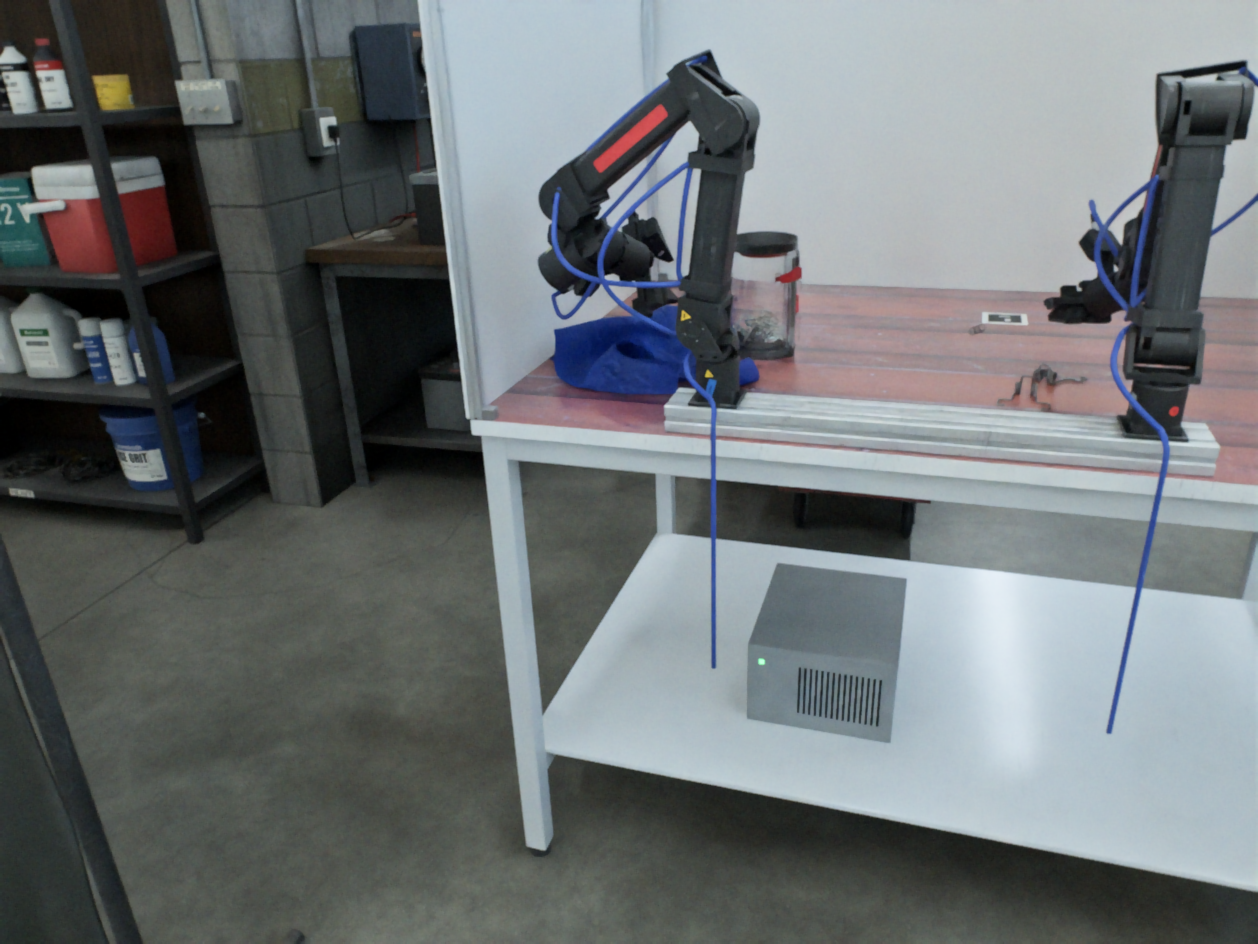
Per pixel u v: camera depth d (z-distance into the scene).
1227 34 1.719
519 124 1.491
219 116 2.678
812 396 1.454
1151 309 1.118
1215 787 1.558
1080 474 1.171
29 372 3.050
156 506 2.995
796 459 1.282
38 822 1.235
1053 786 1.575
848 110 1.967
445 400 3.242
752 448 1.296
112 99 2.667
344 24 3.113
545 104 1.577
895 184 1.996
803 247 2.107
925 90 1.908
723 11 1.966
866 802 1.558
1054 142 1.873
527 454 1.426
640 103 1.258
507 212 1.479
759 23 1.954
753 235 1.654
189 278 3.185
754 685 1.727
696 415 1.315
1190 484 1.135
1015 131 1.887
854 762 1.646
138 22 2.862
